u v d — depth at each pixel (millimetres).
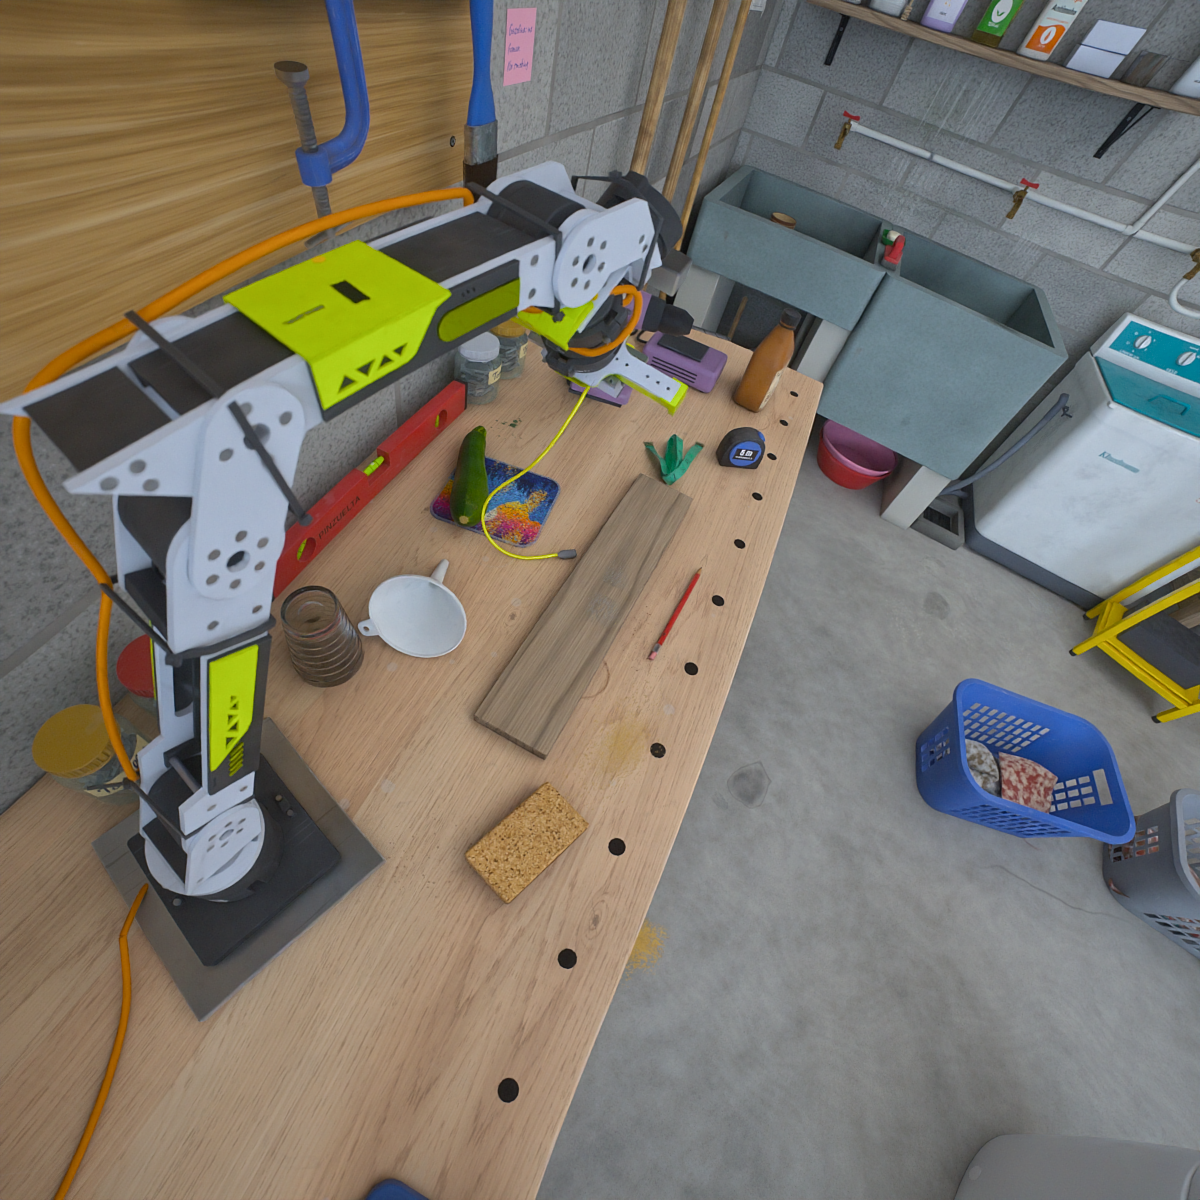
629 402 994
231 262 223
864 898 1422
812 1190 1051
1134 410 1686
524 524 788
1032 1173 1000
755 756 1612
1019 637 2094
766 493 922
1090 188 1702
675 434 920
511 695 626
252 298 226
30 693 456
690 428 983
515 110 713
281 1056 417
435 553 737
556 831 541
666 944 1287
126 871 459
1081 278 1867
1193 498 1772
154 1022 414
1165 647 1877
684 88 1245
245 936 442
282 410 213
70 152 302
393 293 237
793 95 1847
